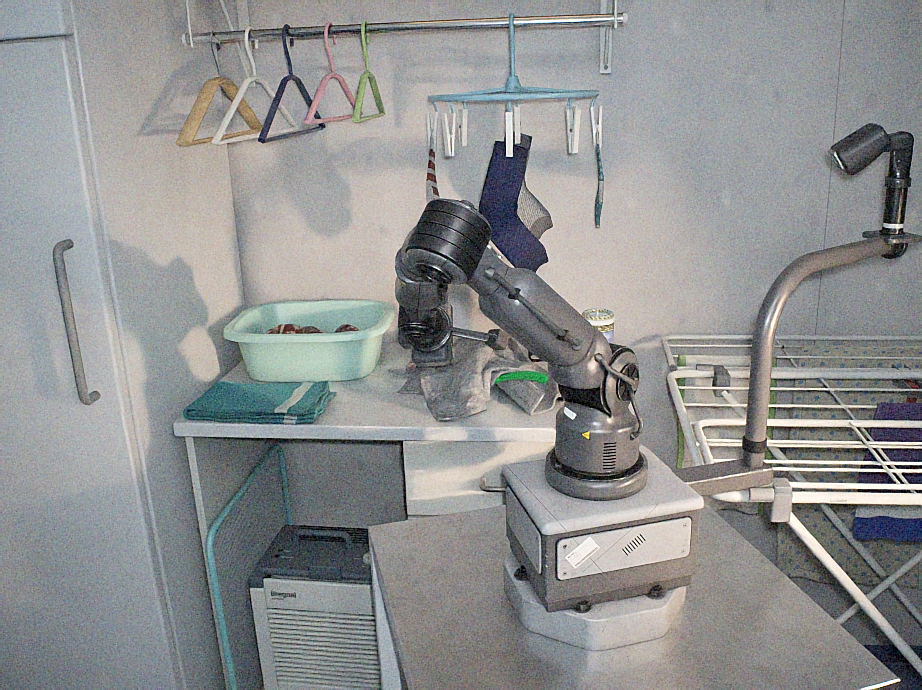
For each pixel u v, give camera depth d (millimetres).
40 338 1347
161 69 1498
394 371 1728
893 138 1085
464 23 1429
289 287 1920
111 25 1322
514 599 1061
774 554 2001
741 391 1690
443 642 1013
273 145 1820
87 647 1544
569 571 965
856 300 1788
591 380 940
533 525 984
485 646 1003
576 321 894
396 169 1808
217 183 1759
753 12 1631
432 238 771
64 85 1211
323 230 1869
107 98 1315
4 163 1259
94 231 1283
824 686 909
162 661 1533
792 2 1617
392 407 1539
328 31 1457
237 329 1717
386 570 1170
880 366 1721
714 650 978
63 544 1474
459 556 1199
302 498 2094
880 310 1789
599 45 1683
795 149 1704
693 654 973
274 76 1773
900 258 1749
